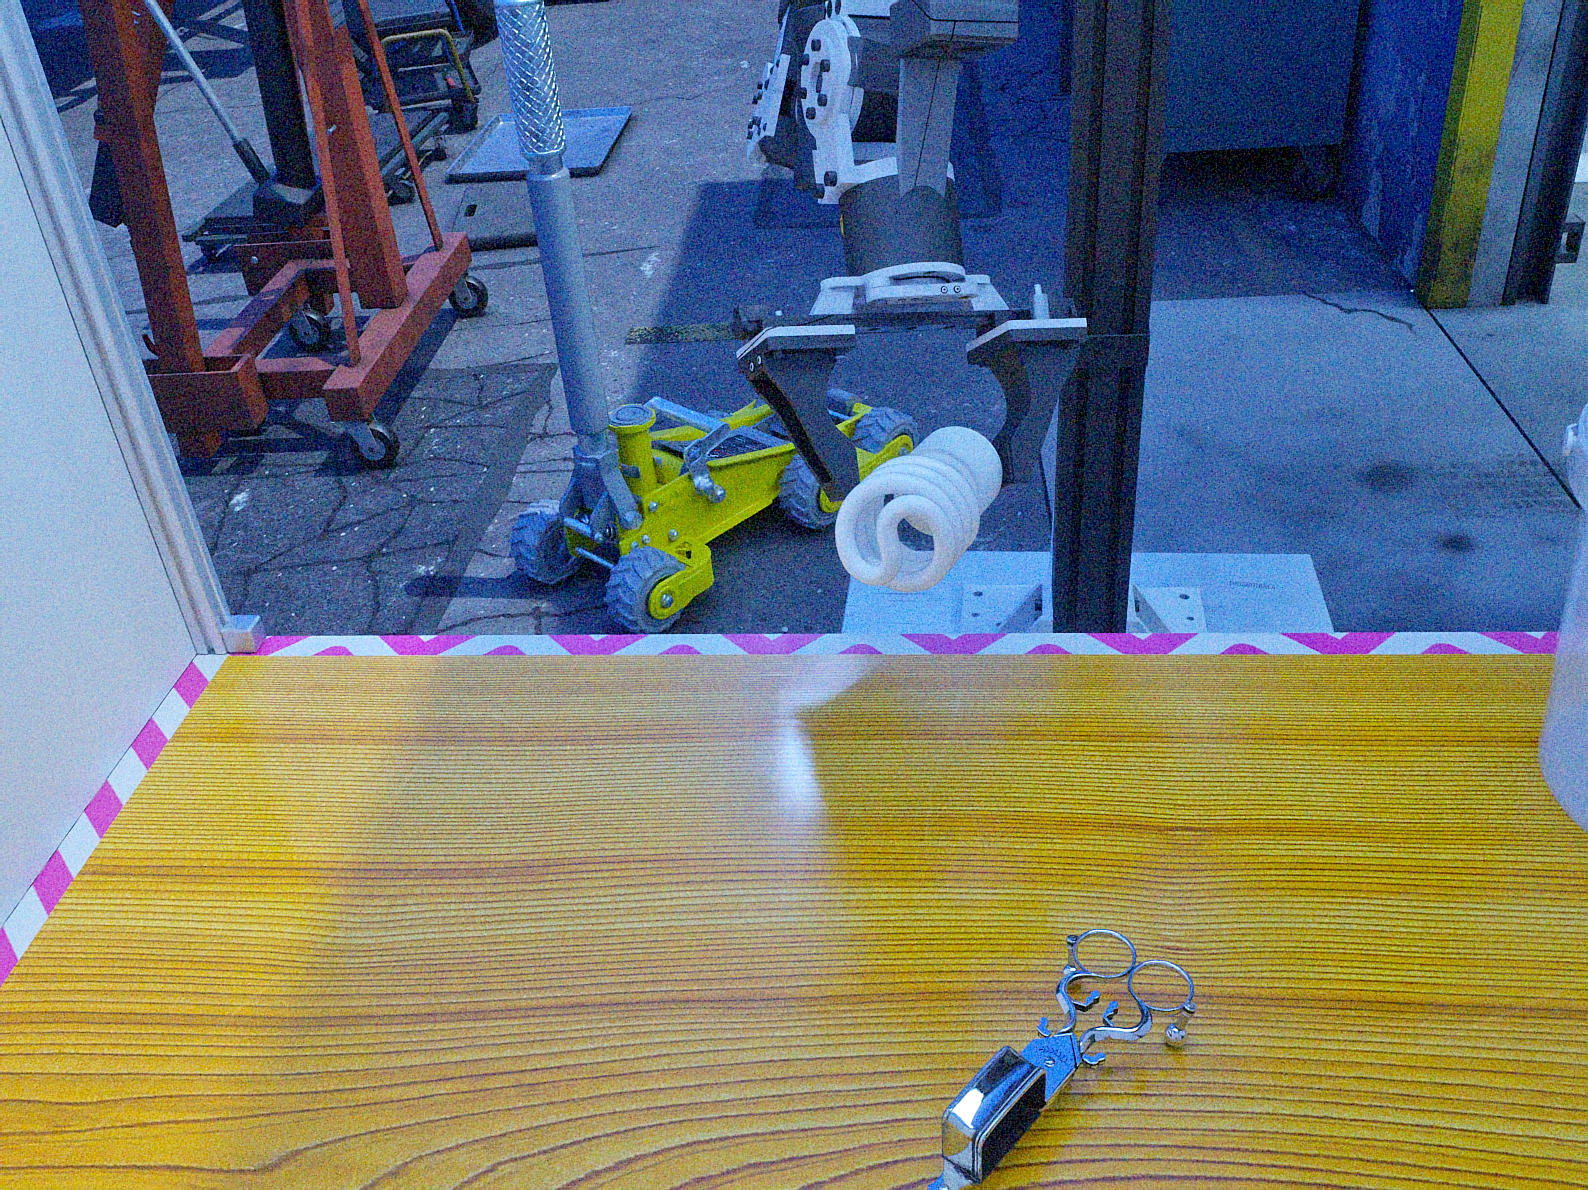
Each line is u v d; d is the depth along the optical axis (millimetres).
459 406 2897
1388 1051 581
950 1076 589
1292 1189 534
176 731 825
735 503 2309
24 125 710
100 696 790
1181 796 715
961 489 625
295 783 778
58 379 753
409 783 770
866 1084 588
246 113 5032
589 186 4027
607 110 4590
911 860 692
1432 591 2108
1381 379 2678
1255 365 2767
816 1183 553
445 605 2284
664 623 2155
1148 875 673
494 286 3440
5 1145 595
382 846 731
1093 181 985
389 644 884
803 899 677
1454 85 2721
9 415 713
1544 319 2840
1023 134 4108
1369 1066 576
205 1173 577
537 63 1799
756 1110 582
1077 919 653
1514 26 2601
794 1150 566
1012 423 686
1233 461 2468
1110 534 1140
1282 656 802
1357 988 609
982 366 701
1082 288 1029
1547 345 2744
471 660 861
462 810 749
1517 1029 585
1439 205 2825
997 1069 537
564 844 721
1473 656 789
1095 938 643
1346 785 713
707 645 856
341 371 2630
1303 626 1281
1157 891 664
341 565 2414
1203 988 616
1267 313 2962
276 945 679
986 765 745
